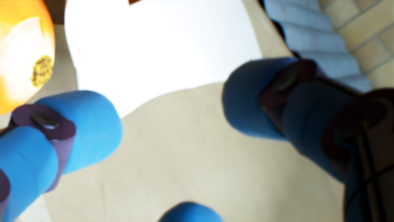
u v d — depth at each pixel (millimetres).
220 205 548
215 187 562
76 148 146
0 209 111
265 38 1043
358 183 85
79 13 324
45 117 144
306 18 1468
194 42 397
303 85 122
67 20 294
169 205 483
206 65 402
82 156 148
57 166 138
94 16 339
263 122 136
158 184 489
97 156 154
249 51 394
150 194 472
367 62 1782
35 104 149
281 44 1114
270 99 129
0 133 135
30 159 128
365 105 97
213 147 610
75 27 318
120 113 367
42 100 153
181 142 563
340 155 94
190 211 165
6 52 276
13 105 297
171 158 531
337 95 110
